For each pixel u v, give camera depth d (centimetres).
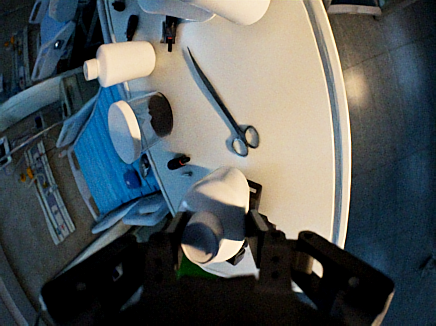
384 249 81.1
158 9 12.7
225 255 12.4
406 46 37.4
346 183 17.5
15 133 109.1
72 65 187.4
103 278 5.4
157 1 11.9
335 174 18.4
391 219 73.5
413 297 54.8
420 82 36.9
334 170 18.4
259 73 19.7
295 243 7.9
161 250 6.2
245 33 18.5
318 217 21.6
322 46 14.3
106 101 108.5
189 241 10.2
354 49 62.9
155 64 28.4
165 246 7.5
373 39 52.5
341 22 61.4
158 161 38.6
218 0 8.9
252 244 10.5
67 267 136.0
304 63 16.2
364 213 88.4
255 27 17.6
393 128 60.6
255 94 21.0
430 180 43.2
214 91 23.6
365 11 42.9
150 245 7.5
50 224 132.1
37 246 115.1
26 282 86.5
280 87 18.9
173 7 13.4
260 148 23.5
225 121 25.0
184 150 32.2
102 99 110.7
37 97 123.7
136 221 93.7
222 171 16.7
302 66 16.4
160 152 36.9
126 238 7.6
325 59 14.7
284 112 19.7
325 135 17.6
